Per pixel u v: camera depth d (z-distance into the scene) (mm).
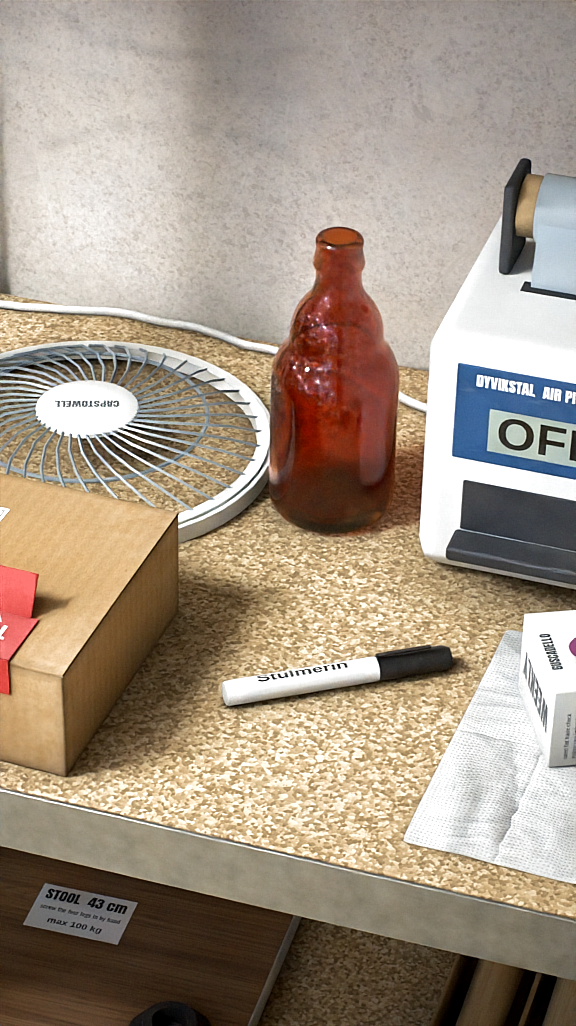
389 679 1581
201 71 1826
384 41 1772
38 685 1472
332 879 1457
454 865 1452
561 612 1550
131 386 1850
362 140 1817
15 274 1967
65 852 1509
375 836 1470
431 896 1442
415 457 1784
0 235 1952
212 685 1577
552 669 1505
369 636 1620
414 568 1679
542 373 1567
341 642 1614
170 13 1809
